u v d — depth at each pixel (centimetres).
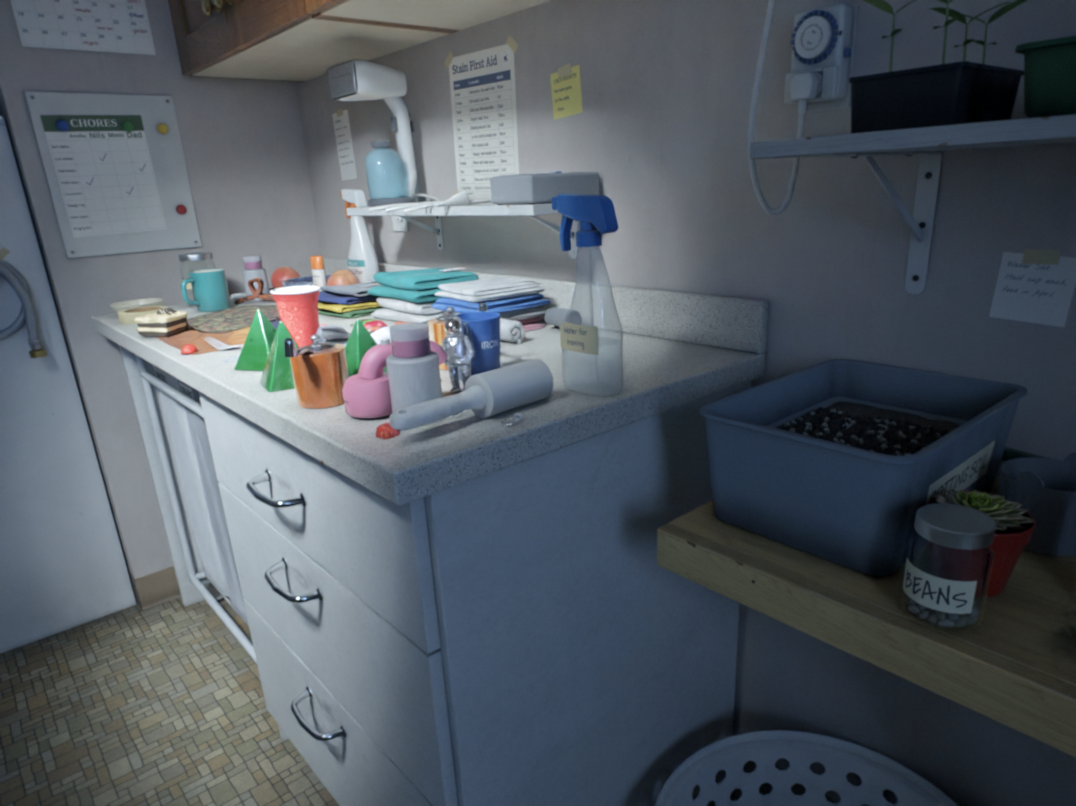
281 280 193.0
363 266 177.7
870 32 86.6
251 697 168.1
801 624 67.6
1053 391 81.6
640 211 120.3
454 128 152.7
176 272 193.1
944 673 58.0
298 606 113.7
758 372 107.9
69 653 188.1
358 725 105.9
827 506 68.2
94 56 171.1
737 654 129.0
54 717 164.8
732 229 107.9
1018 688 53.9
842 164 93.1
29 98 164.3
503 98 138.7
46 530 190.1
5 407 178.3
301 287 123.6
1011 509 62.5
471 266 160.7
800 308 102.7
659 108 112.3
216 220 196.8
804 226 99.1
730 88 102.3
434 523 75.2
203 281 171.2
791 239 101.1
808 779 113.5
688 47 105.7
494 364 98.6
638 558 100.2
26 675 180.1
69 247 175.6
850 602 63.8
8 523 184.2
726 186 106.8
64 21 165.4
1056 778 92.2
